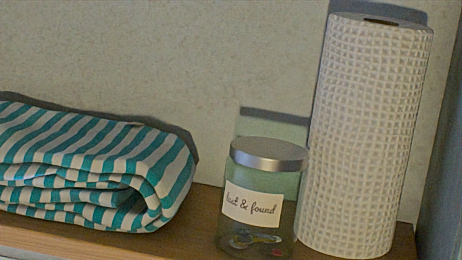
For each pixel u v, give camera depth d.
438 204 0.903
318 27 1.050
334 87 0.902
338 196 0.914
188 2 1.071
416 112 0.920
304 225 0.950
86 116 1.092
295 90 1.072
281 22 1.056
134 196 0.956
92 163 0.889
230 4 1.062
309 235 0.943
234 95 1.088
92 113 1.127
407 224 1.076
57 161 0.892
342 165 0.906
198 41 1.080
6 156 0.909
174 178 0.934
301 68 1.065
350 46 0.883
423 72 0.905
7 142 0.937
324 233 0.929
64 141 0.969
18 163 0.914
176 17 1.078
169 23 1.082
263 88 1.079
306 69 1.064
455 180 0.811
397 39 0.868
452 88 0.962
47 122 1.043
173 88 1.100
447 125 0.947
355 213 0.915
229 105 1.092
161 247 0.885
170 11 1.078
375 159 0.900
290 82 1.071
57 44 1.114
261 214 0.865
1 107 1.053
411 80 0.889
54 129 1.022
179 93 1.100
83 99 1.125
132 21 1.090
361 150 0.897
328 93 0.910
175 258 0.862
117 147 0.981
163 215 0.897
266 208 0.864
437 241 0.859
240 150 0.869
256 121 1.090
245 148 0.879
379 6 1.031
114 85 1.113
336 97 0.901
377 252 0.940
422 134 1.056
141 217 0.894
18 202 0.906
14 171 0.898
